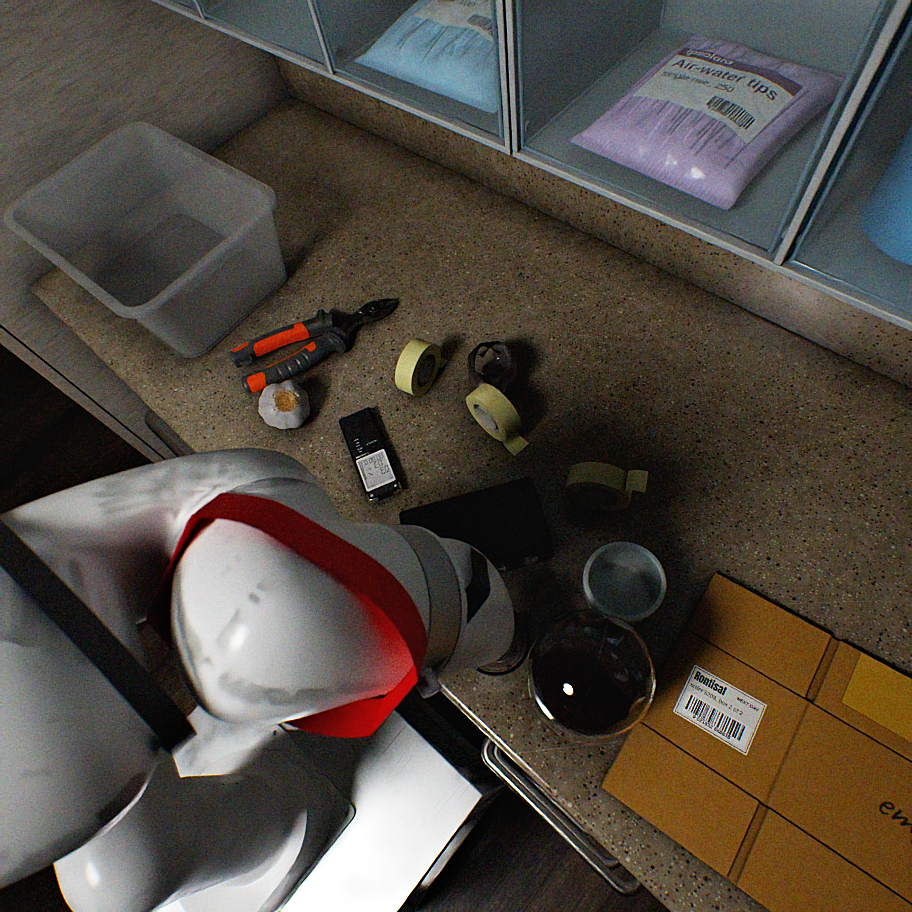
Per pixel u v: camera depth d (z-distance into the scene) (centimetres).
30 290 78.6
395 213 74.0
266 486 24.0
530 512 48.7
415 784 59.6
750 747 41.7
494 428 55.4
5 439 185.9
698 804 40.5
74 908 34.9
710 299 61.1
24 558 19.8
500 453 56.1
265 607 19.5
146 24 71.7
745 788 40.6
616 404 56.9
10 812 16.2
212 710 20.5
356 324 64.7
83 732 17.5
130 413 101.6
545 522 48.1
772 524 49.4
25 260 76.2
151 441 108.5
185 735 20.1
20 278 76.9
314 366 64.2
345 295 68.5
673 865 39.7
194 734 20.8
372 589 21.8
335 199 76.9
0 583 19.4
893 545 47.3
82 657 18.8
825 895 37.4
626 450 54.5
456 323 64.3
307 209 76.8
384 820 58.4
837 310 52.6
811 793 39.9
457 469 56.0
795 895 37.6
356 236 73.0
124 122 75.8
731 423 54.3
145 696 18.8
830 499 49.7
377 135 81.8
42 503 22.2
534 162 41.3
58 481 175.2
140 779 19.0
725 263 57.3
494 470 55.4
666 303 61.6
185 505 23.5
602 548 46.0
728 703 43.1
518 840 117.6
